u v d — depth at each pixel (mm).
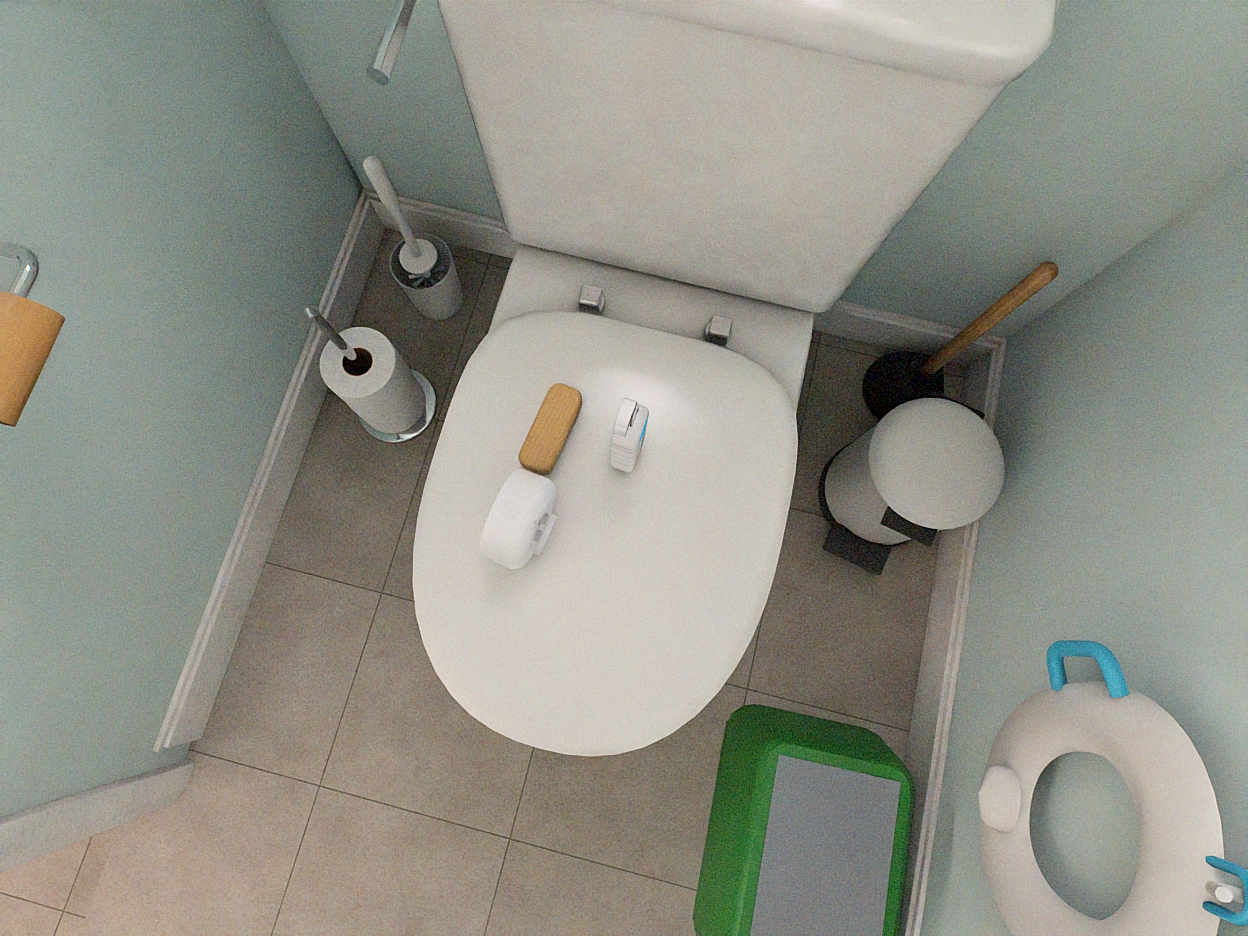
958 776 966
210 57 787
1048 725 738
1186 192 775
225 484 1018
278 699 1113
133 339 778
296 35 887
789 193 620
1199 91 659
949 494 927
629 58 517
